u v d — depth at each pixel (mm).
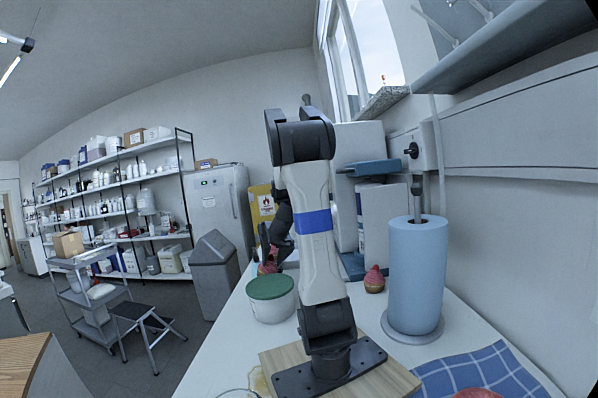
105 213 2551
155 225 2706
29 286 2168
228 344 411
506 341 238
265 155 2742
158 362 1224
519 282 251
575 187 140
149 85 2684
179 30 1731
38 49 949
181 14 1505
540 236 211
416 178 654
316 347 274
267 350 366
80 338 1306
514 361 189
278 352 358
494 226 326
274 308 471
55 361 405
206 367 340
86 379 869
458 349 277
